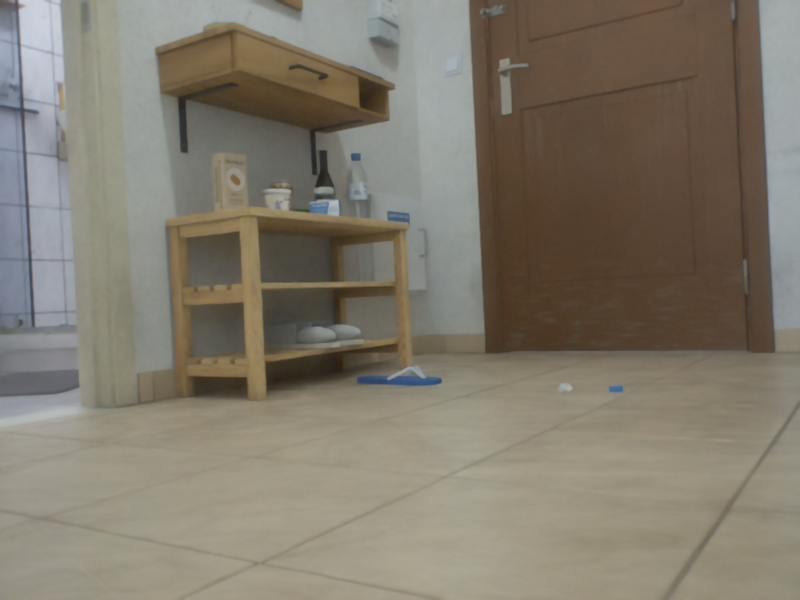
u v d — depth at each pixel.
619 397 1.577
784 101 2.316
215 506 0.865
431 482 0.931
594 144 2.642
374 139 2.760
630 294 2.588
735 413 1.306
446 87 2.949
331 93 2.098
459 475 0.956
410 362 2.357
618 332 2.614
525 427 1.270
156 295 1.913
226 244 2.122
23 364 3.043
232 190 1.943
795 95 2.299
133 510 0.865
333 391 1.905
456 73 2.913
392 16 2.786
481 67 2.852
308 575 0.632
